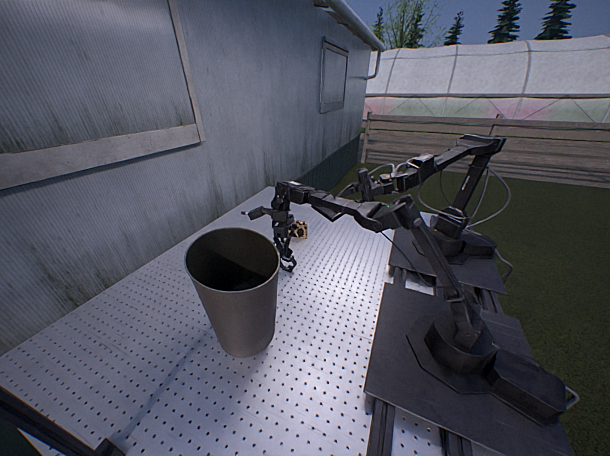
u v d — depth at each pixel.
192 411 0.523
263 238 0.602
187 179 1.239
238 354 0.612
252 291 0.446
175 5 0.952
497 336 0.626
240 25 1.335
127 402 0.538
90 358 0.627
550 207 3.297
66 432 0.370
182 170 1.199
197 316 0.742
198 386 0.567
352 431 0.490
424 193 3.763
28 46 0.637
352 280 0.877
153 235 1.131
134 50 0.865
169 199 1.167
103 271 0.963
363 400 0.539
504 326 0.652
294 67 1.970
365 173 0.651
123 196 0.969
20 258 0.734
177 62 1.022
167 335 0.689
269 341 0.649
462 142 0.724
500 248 2.461
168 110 1.033
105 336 0.683
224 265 0.676
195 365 0.610
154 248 1.152
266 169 1.925
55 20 0.671
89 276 0.920
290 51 1.861
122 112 0.874
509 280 2.051
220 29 1.219
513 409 0.483
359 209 0.541
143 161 1.011
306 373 0.591
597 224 2.881
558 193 3.732
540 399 0.452
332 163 3.635
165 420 0.509
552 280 2.048
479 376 0.531
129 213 1.006
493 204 3.393
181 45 1.011
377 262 0.967
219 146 1.394
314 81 2.383
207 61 1.190
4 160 0.637
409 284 0.858
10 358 0.629
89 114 0.788
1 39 0.595
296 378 0.584
